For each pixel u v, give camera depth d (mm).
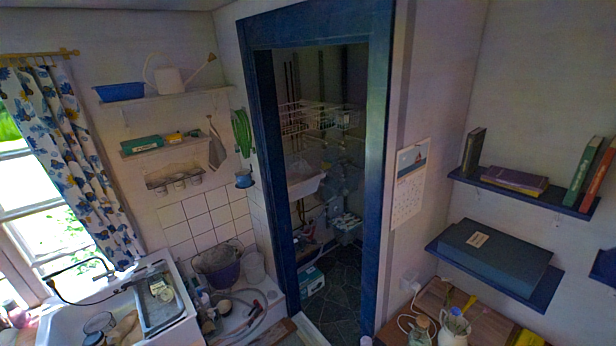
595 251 945
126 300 1526
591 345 1046
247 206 2076
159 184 1535
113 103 1218
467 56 981
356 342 1932
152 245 1715
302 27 937
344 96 2272
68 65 1216
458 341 1046
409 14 708
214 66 1618
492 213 1183
